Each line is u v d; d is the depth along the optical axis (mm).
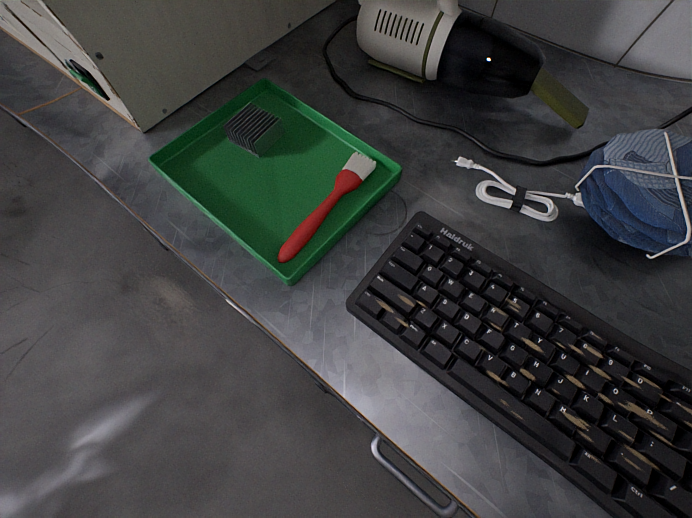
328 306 360
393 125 475
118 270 1266
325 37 564
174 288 1233
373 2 459
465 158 440
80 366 1116
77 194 1421
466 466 296
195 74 481
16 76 518
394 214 411
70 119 486
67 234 1337
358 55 542
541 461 297
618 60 520
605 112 483
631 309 356
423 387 325
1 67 523
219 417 1046
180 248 393
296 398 1068
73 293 1228
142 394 1076
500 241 393
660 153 385
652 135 399
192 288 1232
